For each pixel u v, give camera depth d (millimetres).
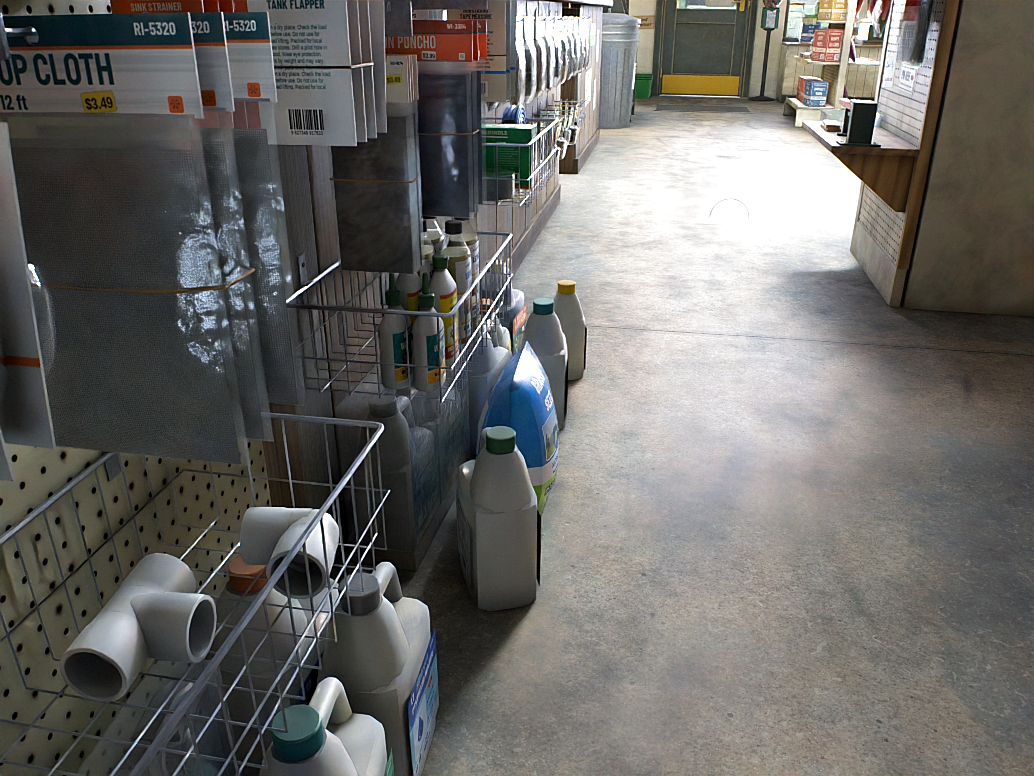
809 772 1012
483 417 1465
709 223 3668
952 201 2464
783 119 7370
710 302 2667
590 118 5369
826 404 1976
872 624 1261
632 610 1293
